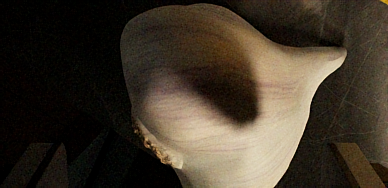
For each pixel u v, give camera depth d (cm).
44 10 21.1
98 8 20.7
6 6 21.3
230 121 16.6
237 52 16.9
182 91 15.9
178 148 17.5
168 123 16.2
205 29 16.7
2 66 157.4
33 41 22.2
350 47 20.0
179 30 16.5
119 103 23.7
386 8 18.7
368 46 19.8
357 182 12.0
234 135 16.9
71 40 21.9
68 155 140.5
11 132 175.5
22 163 12.6
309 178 24.8
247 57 17.1
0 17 21.7
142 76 16.3
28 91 162.3
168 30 16.5
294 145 18.4
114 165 98.8
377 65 20.3
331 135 22.9
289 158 18.4
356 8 18.9
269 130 17.4
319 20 19.5
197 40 16.4
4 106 168.2
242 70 16.7
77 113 164.9
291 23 19.7
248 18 19.9
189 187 19.5
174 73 15.9
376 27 19.3
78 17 21.1
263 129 17.3
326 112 22.1
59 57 22.6
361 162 13.0
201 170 18.1
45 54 22.6
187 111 16.0
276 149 17.8
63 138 163.3
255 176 17.8
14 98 165.2
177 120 16.1
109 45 21.7
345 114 22.0
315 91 19.6
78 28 21.4
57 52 22.4
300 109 18.3
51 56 22.6
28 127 172.6
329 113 22.1
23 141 177.4
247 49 17.3
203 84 16.0
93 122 137.6
